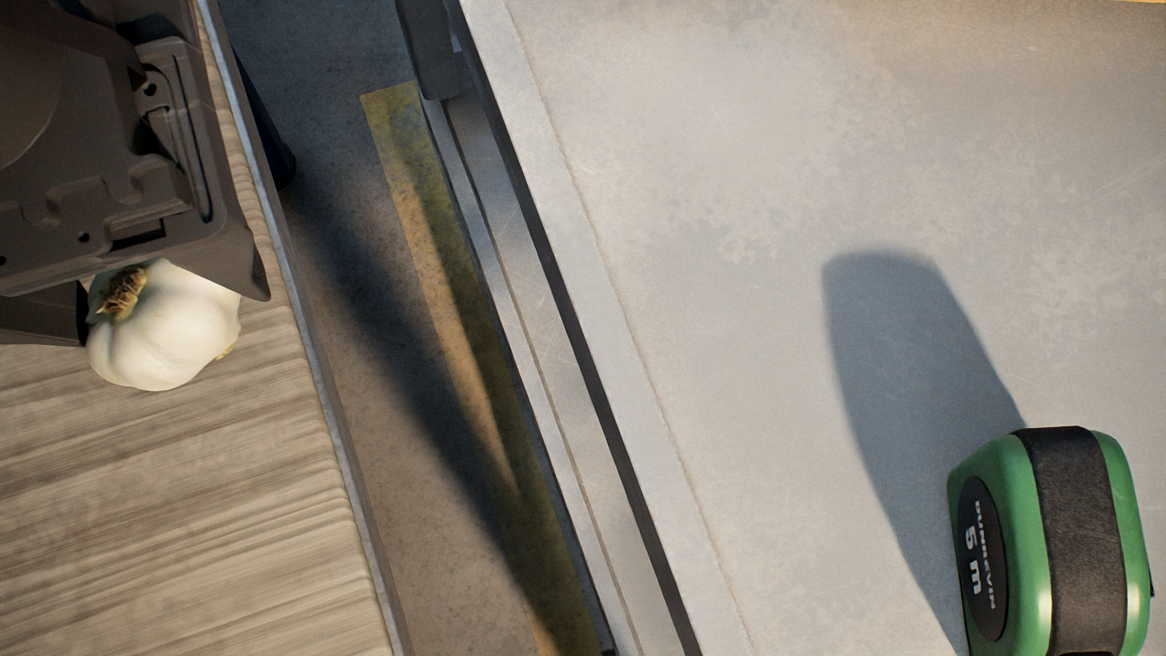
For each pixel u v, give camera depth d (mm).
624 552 1119
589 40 531
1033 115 525
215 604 457
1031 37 534
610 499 1131
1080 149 521
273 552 462
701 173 517
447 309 1321
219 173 349
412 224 1343
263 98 1377
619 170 517
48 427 473
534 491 1275
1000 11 536
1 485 467
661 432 433
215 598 458
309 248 1336
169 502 466
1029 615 412
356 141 1366
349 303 1321
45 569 460
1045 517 413
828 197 515
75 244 338
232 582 459
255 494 467
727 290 505
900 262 509
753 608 475
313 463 470
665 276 506
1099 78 529
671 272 507
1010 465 420
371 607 458
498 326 1317
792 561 479
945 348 500
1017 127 524
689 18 534
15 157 336
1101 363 499
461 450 1284
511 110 462
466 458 1282
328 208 1347
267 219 496
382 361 1306
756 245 510
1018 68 530
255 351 480
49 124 336
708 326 501
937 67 530
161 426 473
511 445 1286
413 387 1300
